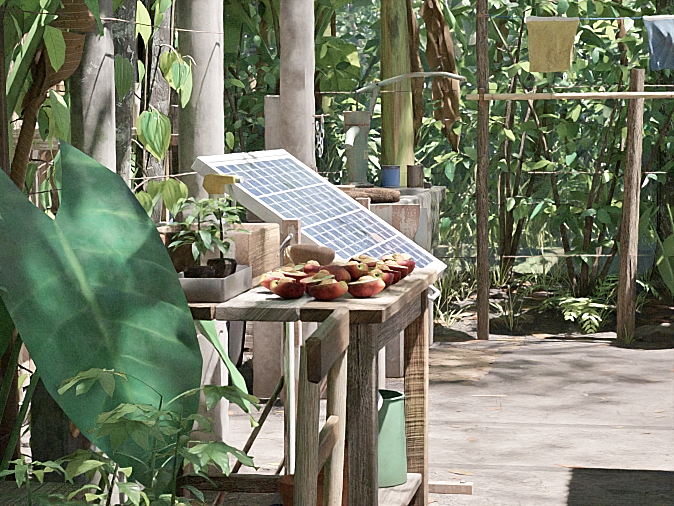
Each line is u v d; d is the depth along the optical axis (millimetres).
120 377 2345
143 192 4475
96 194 2493
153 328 2426
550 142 12206
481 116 8249
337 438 2824
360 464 2987
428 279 3563
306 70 6366
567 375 7203
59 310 2314
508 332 8544
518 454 5516
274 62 9135
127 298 2423
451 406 6441
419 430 3707
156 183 4541
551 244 10040
